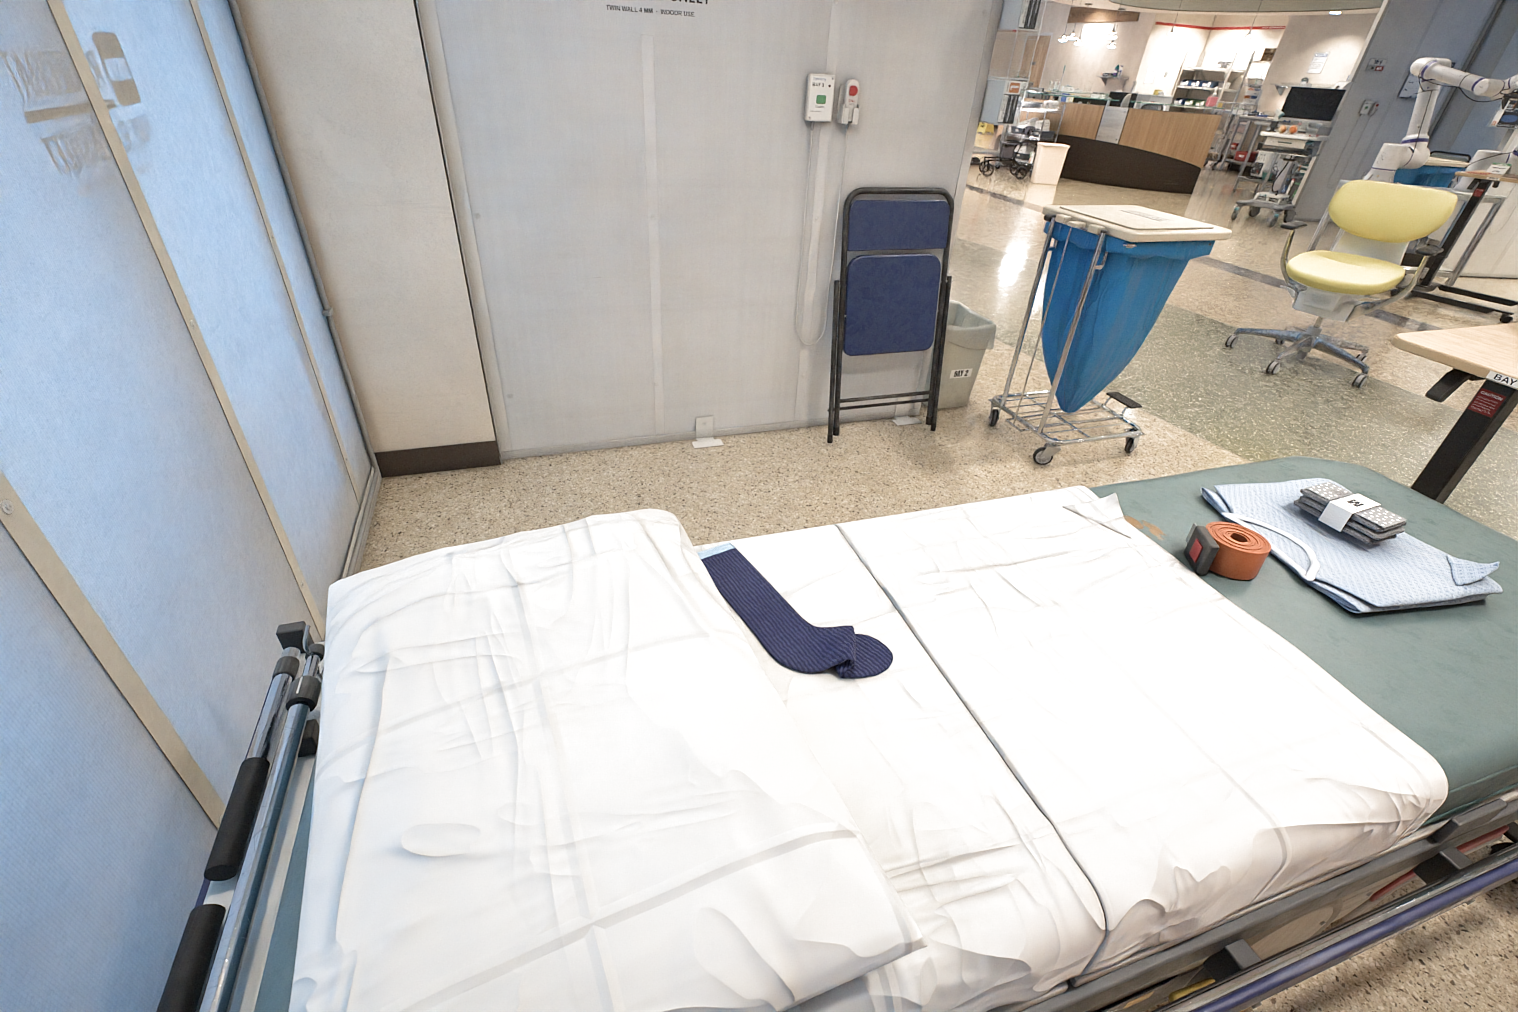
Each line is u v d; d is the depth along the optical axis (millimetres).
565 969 457
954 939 591
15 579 731
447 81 1841
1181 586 1023
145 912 863
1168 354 3860
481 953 457
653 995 457
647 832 524
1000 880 635
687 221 2245
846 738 760
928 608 950
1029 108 9977
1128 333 2488
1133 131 9429
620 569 757
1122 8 11831
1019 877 637
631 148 2074
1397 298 3440
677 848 516
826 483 2476
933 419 2833
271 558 1381
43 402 809
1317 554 1095
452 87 1854
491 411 2364
